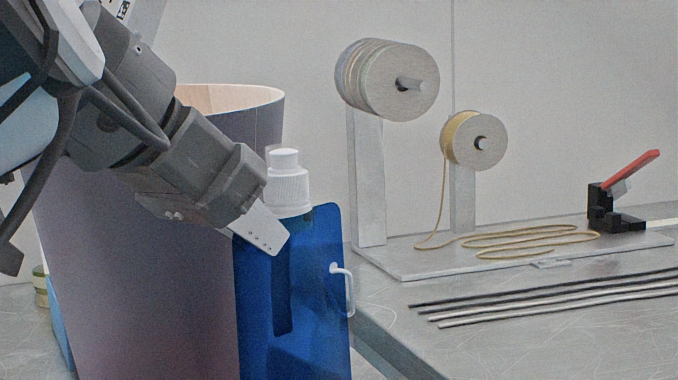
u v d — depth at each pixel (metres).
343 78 1.467
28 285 1.540
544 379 1.128
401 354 1.260
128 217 0.944
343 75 1.466
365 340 1.366
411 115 1.419
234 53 1.538
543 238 1.587
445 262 1.503
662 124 1.746
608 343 1.212
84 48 0.466
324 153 1.617
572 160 1.725
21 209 0.497
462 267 1.477
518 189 1.716
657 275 1.426
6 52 0.422
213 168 0.779
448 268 1.476
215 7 1.512
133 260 0.962
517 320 1.297
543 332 1.255
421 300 1.384
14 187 1.517
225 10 1.517
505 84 1.657
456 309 1.345
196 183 0.775
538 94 1.676
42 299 1.435
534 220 1.717
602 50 1.681
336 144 1.618
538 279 1.438
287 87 1.573
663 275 1.425
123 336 0.999
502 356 1.193
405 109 1.415
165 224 0.949
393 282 1.460
